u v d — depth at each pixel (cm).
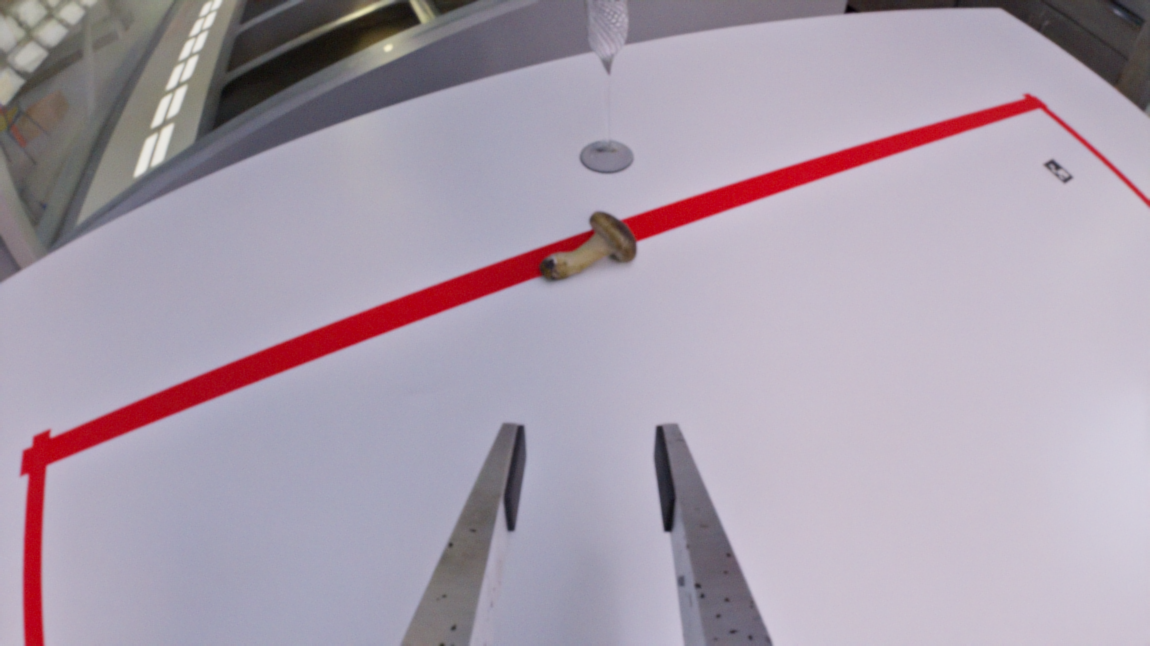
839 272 33.7
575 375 30.0
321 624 21.9
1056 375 27.6
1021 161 41.7
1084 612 18.4
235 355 31.6
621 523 24.9
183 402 29.5
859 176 39.7
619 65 50.7
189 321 33.5
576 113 45.5
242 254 37.2
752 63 50.9
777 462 26.3
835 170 40.1
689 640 9.9
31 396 29.6
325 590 22.9
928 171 40.2
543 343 31.4
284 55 77.0
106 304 35.0
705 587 9.8
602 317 32.3
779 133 43.2
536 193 39.3
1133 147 45.2
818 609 21.5
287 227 38.7
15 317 34.8
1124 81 111.9
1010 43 60.2
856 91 47.9
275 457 27.3
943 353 29.5
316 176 42.3
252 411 29.1
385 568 23.7
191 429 28.3
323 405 29.3
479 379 30.1
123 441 27.6
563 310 32.8
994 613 19.8
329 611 22.3
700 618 9.1
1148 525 20.2
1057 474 23.6
